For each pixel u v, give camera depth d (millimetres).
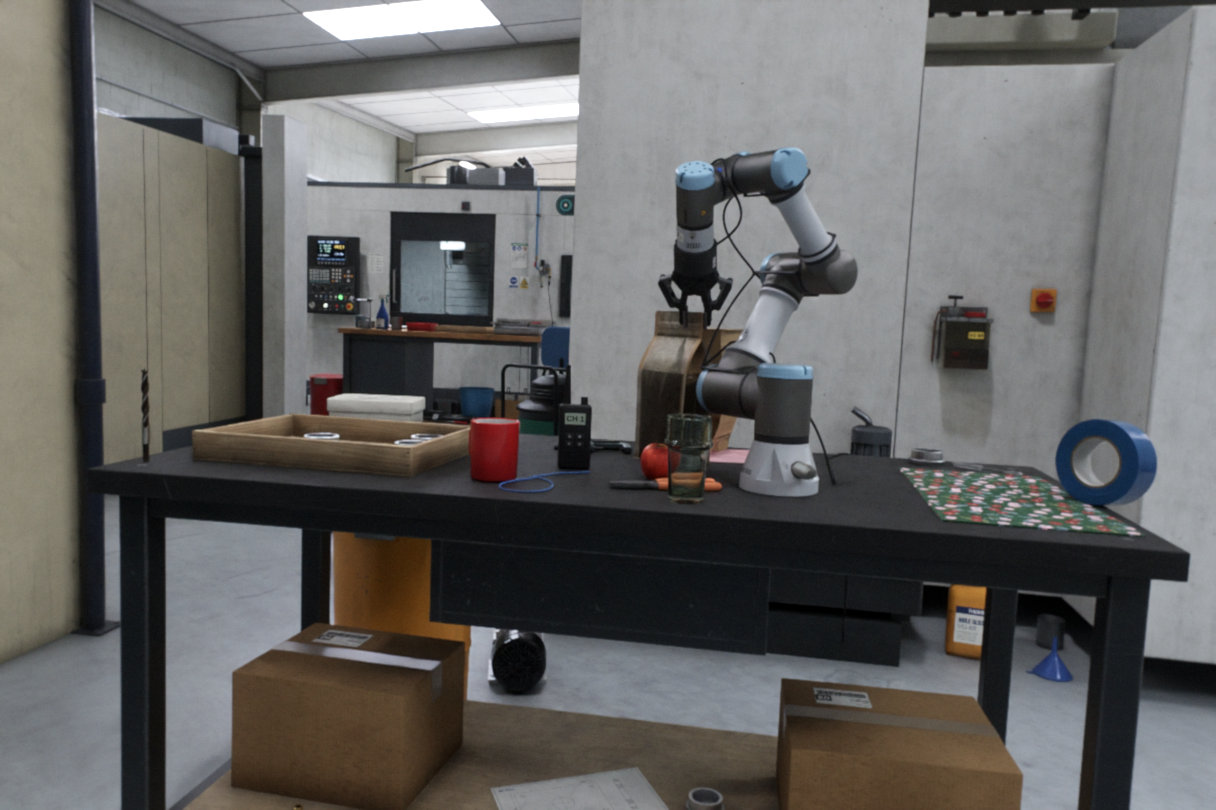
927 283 3303
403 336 6962
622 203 3462
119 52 11379
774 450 1465
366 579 2256
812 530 1272
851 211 3324
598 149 3459
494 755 1853
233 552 3975
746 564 1328
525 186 8927
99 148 4955
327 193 9285
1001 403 3300
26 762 2165
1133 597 1238
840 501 1431
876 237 3318
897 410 3365
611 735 1960
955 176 3253
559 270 8953
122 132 5119
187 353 5786
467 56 13238
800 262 1582
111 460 5173
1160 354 2647
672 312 1729
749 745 1941
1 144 2612
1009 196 3229
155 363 5491
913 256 3302
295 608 3285
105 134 4993
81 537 2997
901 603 2945
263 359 6217
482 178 9923
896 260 3314
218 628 3062
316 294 9248
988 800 1469
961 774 1471
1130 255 2883
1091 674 1292
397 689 1625
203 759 2200
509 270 9039
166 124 5956
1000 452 3316
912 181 3279
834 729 1582
